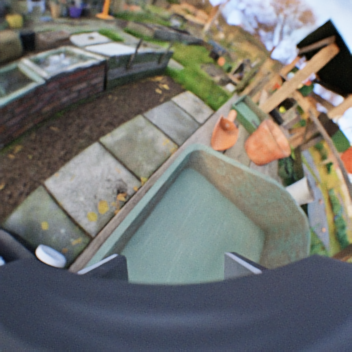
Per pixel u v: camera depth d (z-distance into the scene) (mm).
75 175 979
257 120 864
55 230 756
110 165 1151
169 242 297
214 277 301
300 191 494
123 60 1296
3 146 699
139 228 280
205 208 377
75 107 1204
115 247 206
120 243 220
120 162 1207
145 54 1477
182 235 317
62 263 606
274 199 344
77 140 1095
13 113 644
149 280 243
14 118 677
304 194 476
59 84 882
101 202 997
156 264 264
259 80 2177
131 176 1199
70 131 1091
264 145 512
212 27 9933
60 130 1046
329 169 6090
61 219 807
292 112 1139
